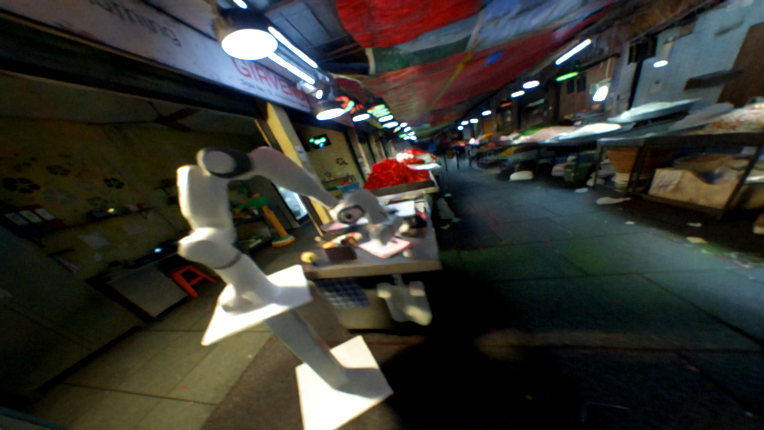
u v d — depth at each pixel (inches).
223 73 56.46
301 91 98.21
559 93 214.49
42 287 66.35
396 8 59.80
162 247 112.52
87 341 72.08
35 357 62.65
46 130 85.22
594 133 120.59
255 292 28.95
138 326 85.46
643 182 99.80
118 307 80.51
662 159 91.32
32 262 65.69
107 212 92.90
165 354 68.23
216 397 49.53
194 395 51.39
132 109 94.76
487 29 87.77
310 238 152.72
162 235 113.69
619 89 146.18
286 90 85.55
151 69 46.45
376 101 98.63
